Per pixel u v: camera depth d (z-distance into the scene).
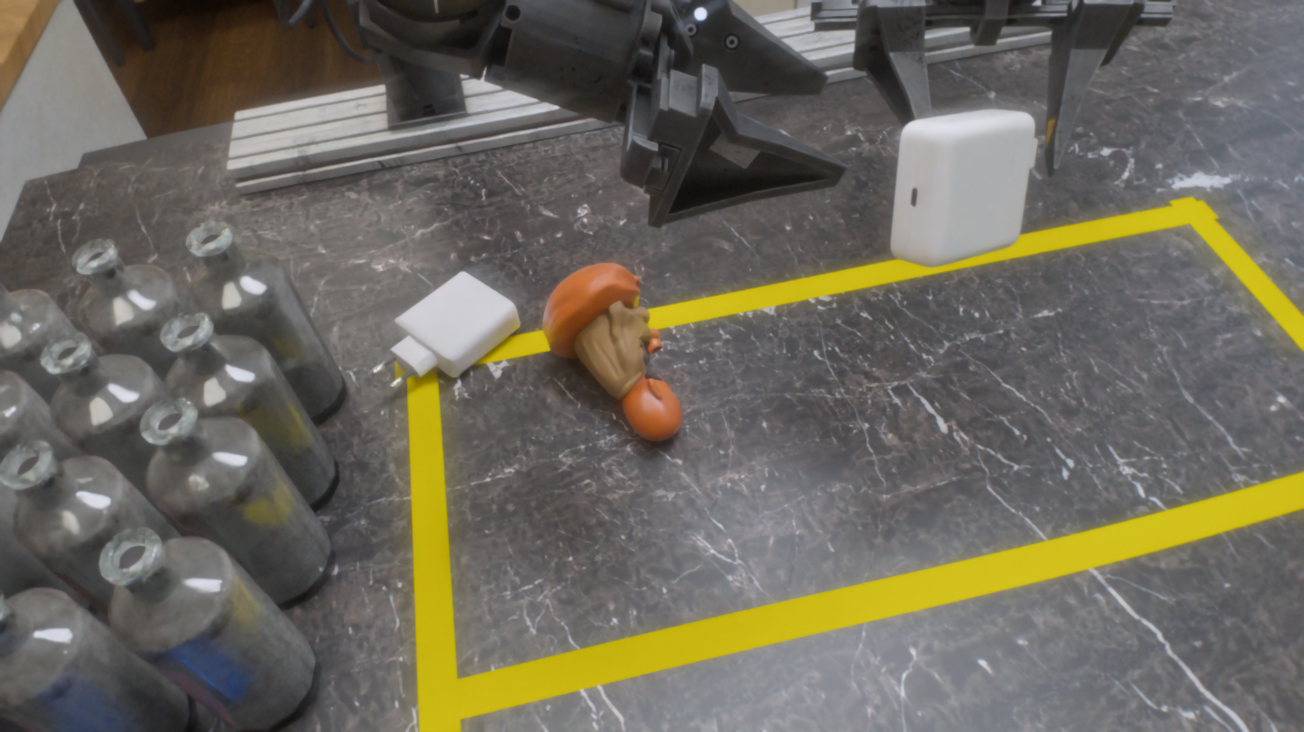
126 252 0.717
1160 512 0.490
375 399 0.591
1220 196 0.658
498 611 0.483
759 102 0.786
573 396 0.579
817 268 0.640
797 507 0.511
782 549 0.494
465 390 0.590
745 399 0.566
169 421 0.400
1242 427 0.522
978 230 0.396
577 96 0.361
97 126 1.161
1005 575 0.474
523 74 0.355
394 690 0.459
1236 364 0.553
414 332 0.592
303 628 0.486
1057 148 0.395
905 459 0.527
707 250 0.663
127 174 0.791
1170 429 0.526
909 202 0.390
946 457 0.526
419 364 0.583
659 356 0.596
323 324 0.643
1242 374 0.548
